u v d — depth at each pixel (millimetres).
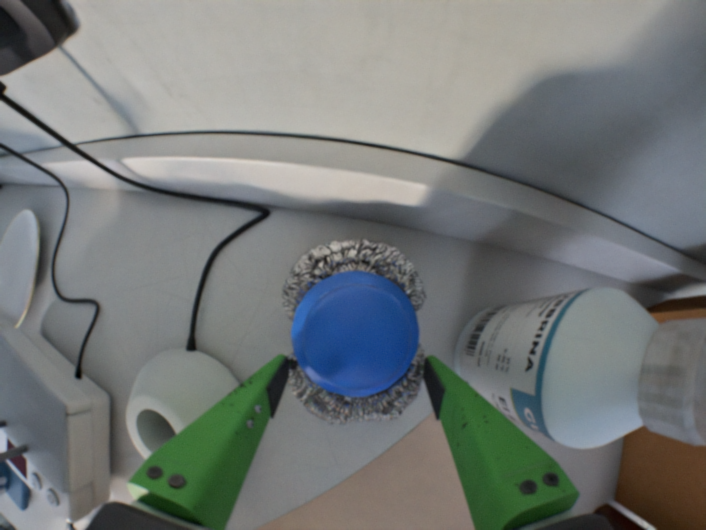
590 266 165
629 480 116
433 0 52
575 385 61
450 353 169
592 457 139
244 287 181
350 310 99
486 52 65
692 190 66
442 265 180
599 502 126
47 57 63
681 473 76
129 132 141
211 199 190
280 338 174
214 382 145
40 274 190
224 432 68
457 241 183
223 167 142
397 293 133
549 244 151
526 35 52
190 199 189
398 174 129
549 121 82
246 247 187
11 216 211
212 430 68
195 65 89
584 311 70
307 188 154
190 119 129
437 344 170
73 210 202
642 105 50
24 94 83
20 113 62
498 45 60
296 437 160
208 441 62
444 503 133
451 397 90
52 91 87
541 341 82
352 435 160
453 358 168
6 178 194
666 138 54
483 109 92
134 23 60
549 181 121
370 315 98
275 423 163
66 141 95
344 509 143
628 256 125
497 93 81
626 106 55
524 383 84
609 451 138
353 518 139
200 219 192
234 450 65
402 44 72
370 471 152
